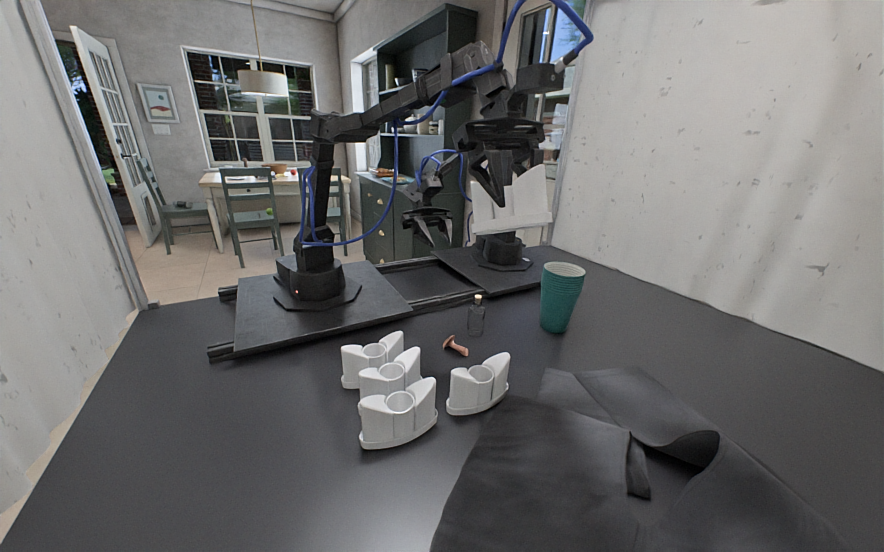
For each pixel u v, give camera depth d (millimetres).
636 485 429
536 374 648
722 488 394
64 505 391
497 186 443
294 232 4363
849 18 670
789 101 767
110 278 733
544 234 1798
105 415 513
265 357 660
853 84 680
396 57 2940
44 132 572
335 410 542
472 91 507
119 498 401
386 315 764
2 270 432
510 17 375
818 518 382
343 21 4169
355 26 3817
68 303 555
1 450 377
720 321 880
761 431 539
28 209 498
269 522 383
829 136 720
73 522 375
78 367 566
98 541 359
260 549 358
